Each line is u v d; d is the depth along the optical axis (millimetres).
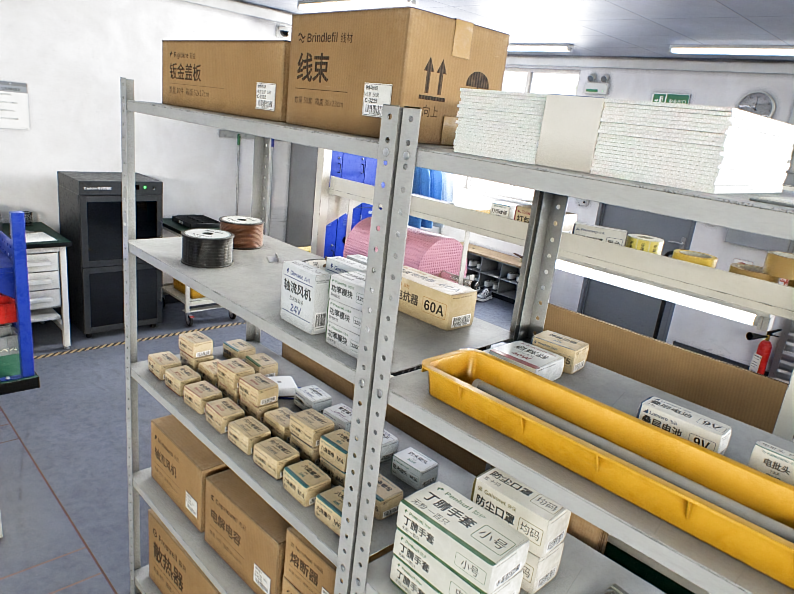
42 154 4558
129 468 2166
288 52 1371
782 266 1406
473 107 964
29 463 3075
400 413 1926
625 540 806
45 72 4421
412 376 1176
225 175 5637
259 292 1575
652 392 1234
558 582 1293
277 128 1260
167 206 5340
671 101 5674
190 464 1926
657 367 1640
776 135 850
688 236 5797
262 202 2241
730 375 1498
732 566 740
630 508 834
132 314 2030
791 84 4997
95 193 4340
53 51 4418
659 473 885
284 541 1614
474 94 963
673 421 1013
